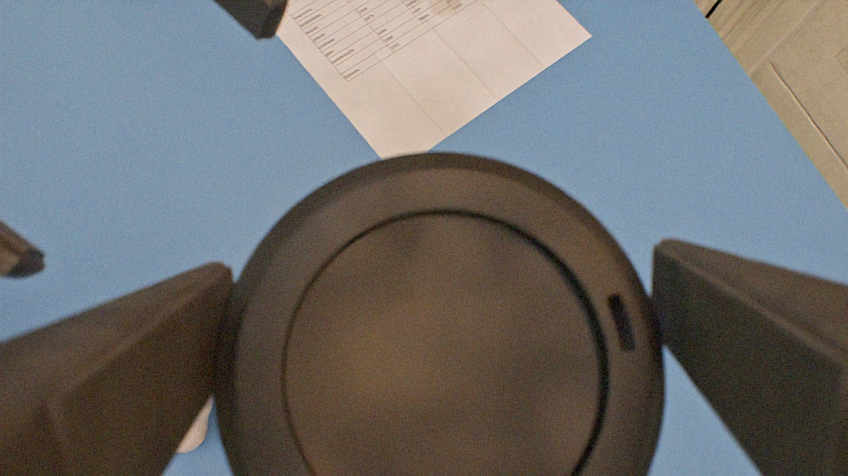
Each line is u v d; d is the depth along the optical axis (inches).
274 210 17.85
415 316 4.32
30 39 19.14
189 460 15.55
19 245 3.80
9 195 17.48
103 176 17.85
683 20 21.02
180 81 19.01
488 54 20.05
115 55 19.16
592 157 19.09
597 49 20.41
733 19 29.34
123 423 3.24
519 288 4.42
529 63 20.04
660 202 18.74
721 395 3.78
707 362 3.96
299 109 18.96
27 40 19.13
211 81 19.08
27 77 18.71
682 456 16.36
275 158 18.38
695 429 16.61
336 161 18.48
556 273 4.47
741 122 19.85
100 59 19.08
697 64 20.47
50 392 2.84
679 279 4.37
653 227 18.46
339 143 18.68
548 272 4.46
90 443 2.94
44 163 17.86
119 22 19.55
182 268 17.12
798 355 2.93
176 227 17.49
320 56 19.61
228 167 18.19
